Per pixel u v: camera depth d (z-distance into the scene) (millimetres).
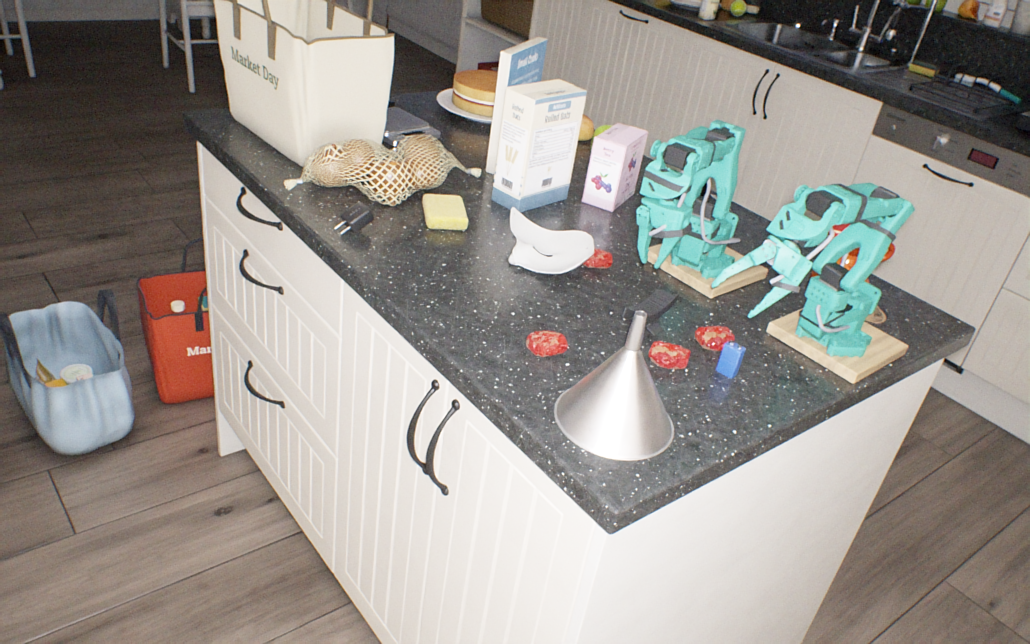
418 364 1196
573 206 1564
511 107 1428
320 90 1446
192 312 2156
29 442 2097
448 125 1843
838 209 1023
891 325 1345
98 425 2024
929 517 2363
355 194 1467
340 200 1438
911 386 1384
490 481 1116
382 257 1288
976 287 2696
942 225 2736
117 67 4560
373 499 1441
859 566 2157
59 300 2634
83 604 1732
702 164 1125
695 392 1101
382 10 6178
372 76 1504
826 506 1426
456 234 1393
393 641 1525
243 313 1745
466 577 1239
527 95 1401
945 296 2783
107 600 1748
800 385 1154
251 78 1547
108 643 1666
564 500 991
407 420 1266
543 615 1091
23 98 3991
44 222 3031
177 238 3075
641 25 3525
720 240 1361
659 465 964
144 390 2329
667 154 1108
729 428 1045
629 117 3701
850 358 1199
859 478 1466
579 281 1316
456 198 1457
